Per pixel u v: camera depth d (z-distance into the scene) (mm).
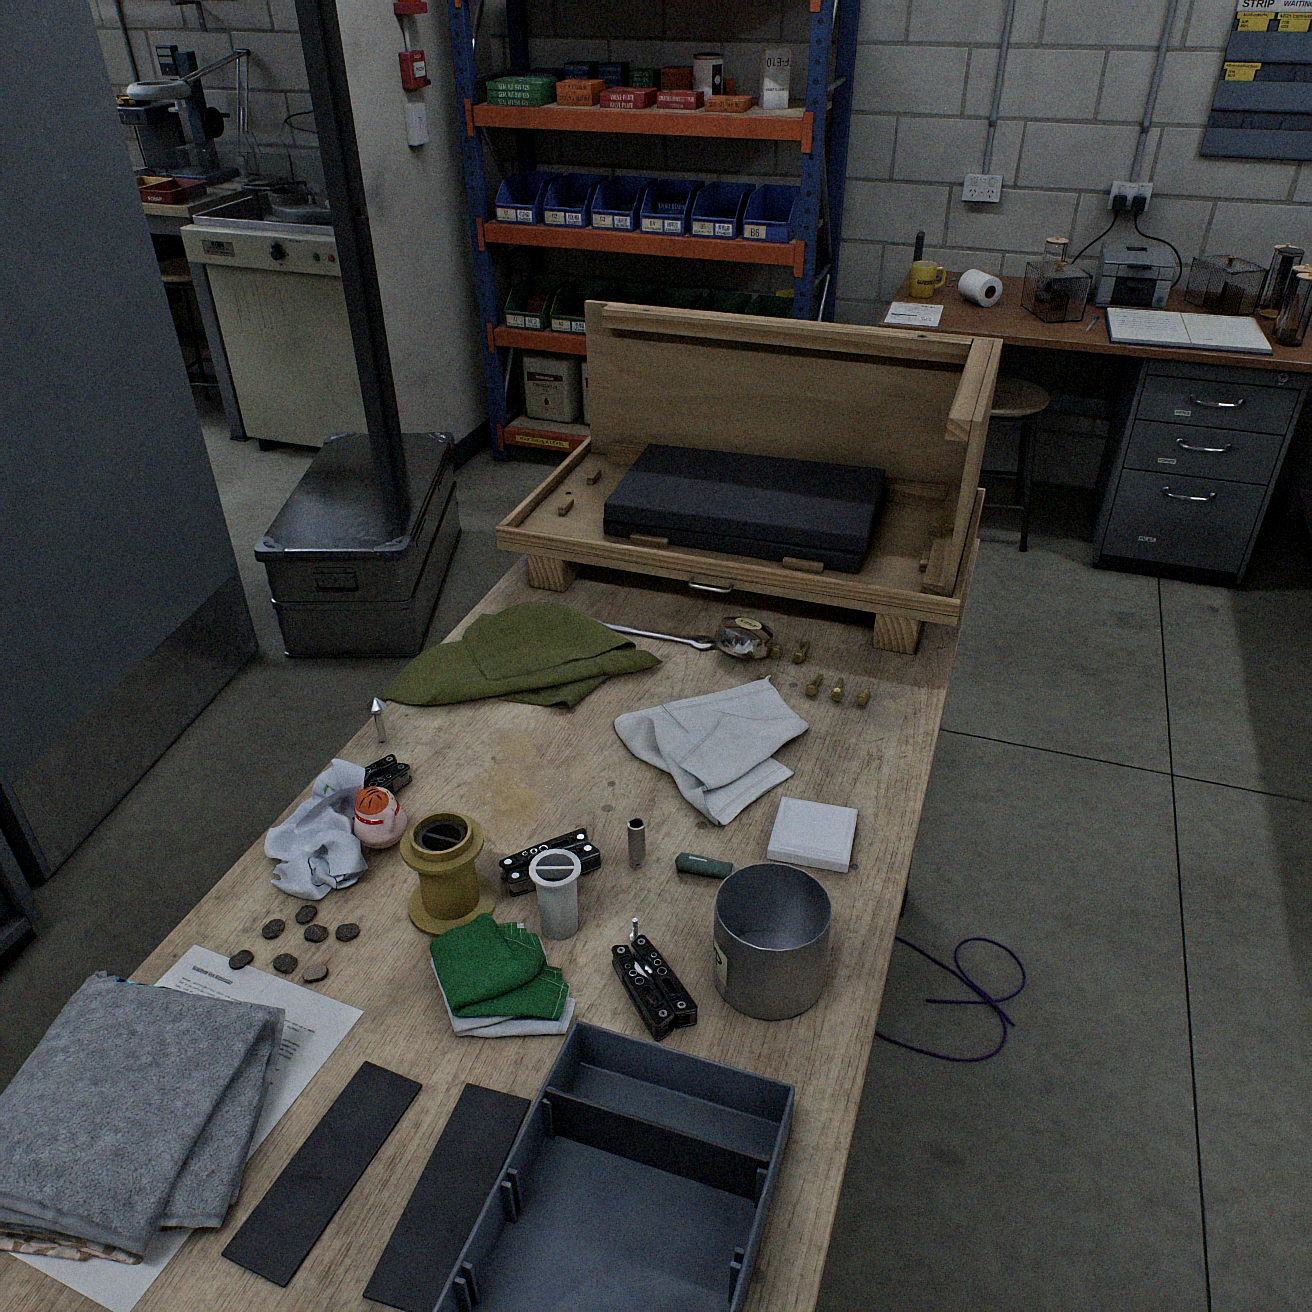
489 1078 963
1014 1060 1939
